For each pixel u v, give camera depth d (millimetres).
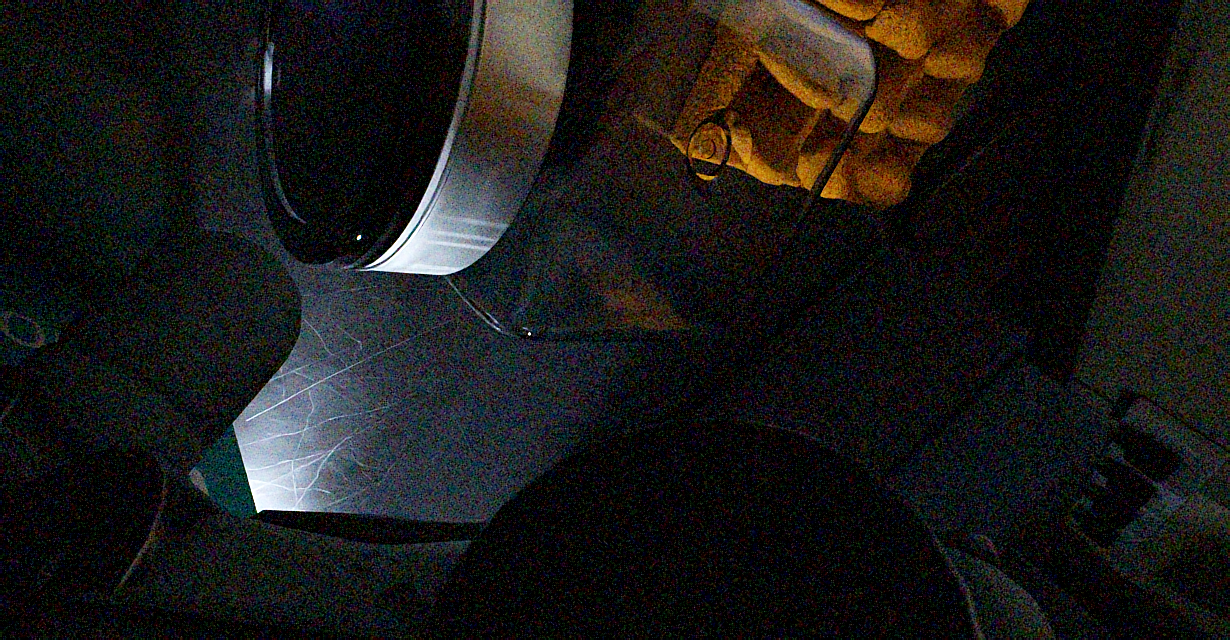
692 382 422
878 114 307
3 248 183
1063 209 536
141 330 55
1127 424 702
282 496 292
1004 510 347
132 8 168
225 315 59
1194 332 552
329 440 288
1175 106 419
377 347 272
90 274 198
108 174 186
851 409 393
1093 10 389
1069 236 554
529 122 131
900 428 378
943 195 451
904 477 374
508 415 343
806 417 401
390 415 298
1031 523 388
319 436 283
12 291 173
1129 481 762
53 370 51
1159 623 1146
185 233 63
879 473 374
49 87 169
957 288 401
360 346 268
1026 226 556
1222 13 359
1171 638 1153
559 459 392
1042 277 630
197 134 192
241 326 60
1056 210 544
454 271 162
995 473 357
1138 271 553
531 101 130
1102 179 478
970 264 544
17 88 166
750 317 414
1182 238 490
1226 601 874
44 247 188
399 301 265
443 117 120
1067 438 351
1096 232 524
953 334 390
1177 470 688
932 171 430
